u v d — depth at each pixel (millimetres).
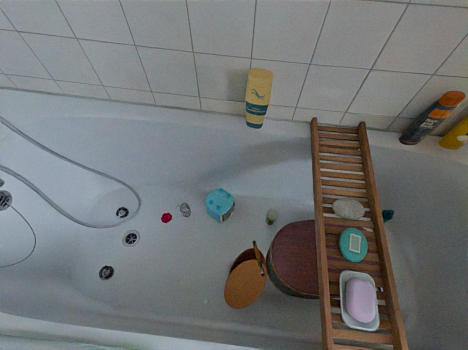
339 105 776
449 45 593
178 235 1080
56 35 683
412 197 991
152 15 605
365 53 628
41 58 754
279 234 912
